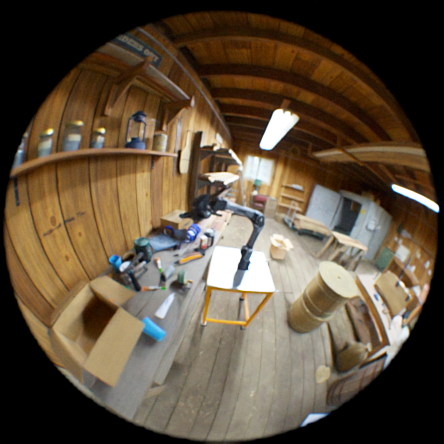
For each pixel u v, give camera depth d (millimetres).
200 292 1250
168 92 494
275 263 2225
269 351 834
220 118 1981
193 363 687
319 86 518
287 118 1103
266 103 1206
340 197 3504
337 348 625
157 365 240
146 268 655
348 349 449
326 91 520
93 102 184
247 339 979
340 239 1940
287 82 629
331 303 740
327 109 897
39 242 142
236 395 401
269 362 715
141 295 513
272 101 1166
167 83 387
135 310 429
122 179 616
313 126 1551
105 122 327
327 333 885
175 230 1015
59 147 152
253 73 658
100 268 542
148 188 893
